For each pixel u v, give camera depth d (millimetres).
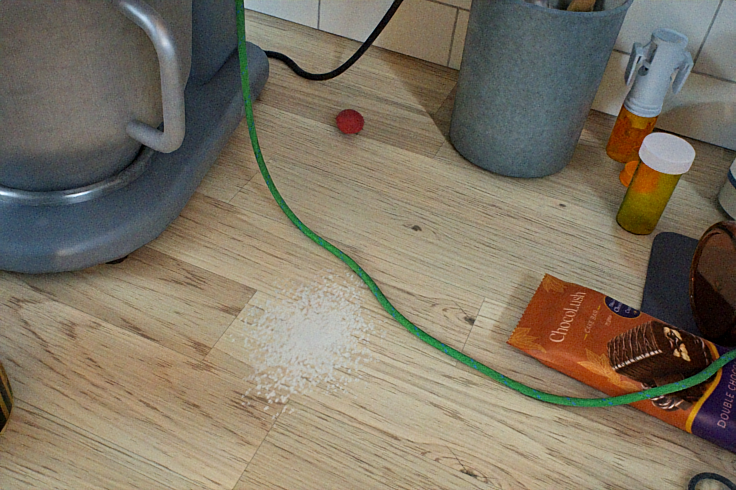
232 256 515
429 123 668
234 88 615
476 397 445
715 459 429
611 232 577
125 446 397
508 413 439
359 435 417
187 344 453
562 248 556
